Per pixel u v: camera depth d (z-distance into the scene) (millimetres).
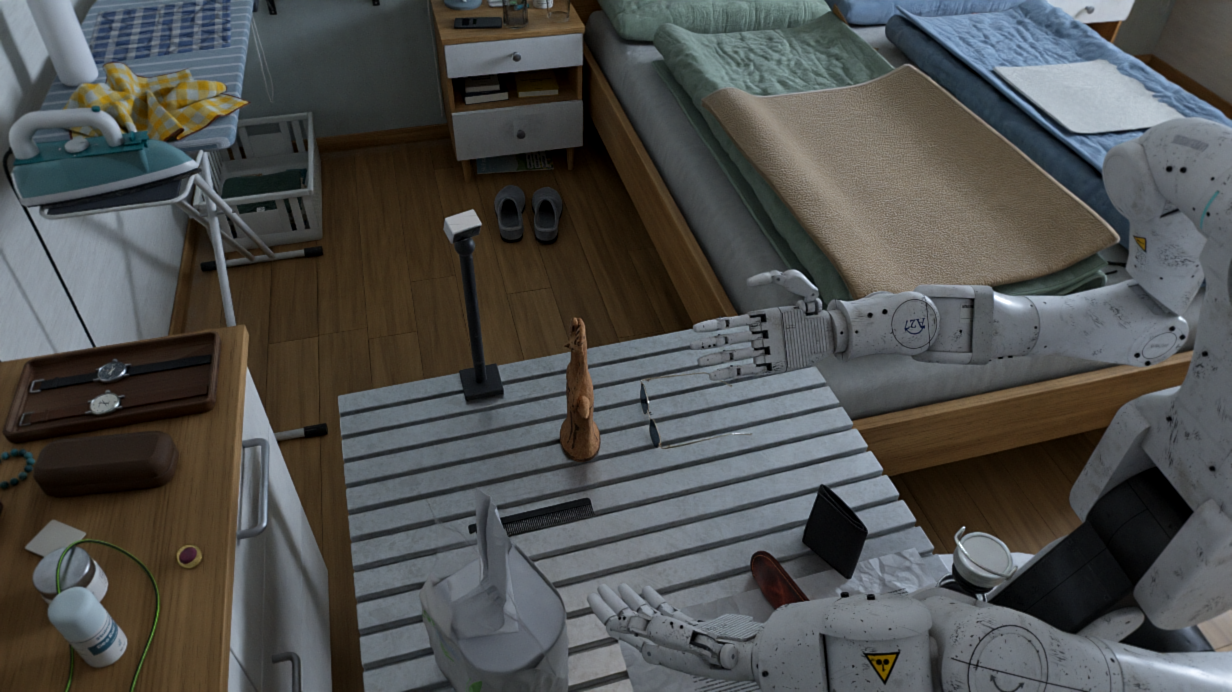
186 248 2618
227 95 1645
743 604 1058
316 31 2864
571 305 2554
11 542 990
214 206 2084
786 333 1017
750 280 990
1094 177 2029
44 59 1770
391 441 1235
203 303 2515
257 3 2117
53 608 826
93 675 876
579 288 2613
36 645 897
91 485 1024
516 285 2615
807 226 1762
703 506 1167
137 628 917
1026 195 1880
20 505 1029
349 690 1677
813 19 2809
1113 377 1824
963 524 2010
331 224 2823
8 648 893
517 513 1150
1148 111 2296
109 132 1370
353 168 3078
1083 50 2569
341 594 1832
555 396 1321
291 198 2628
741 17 2746
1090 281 1802
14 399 1127
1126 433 1015
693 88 2301
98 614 847
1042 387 1792
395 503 1165
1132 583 1043
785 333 1016
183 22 1898
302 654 1361
